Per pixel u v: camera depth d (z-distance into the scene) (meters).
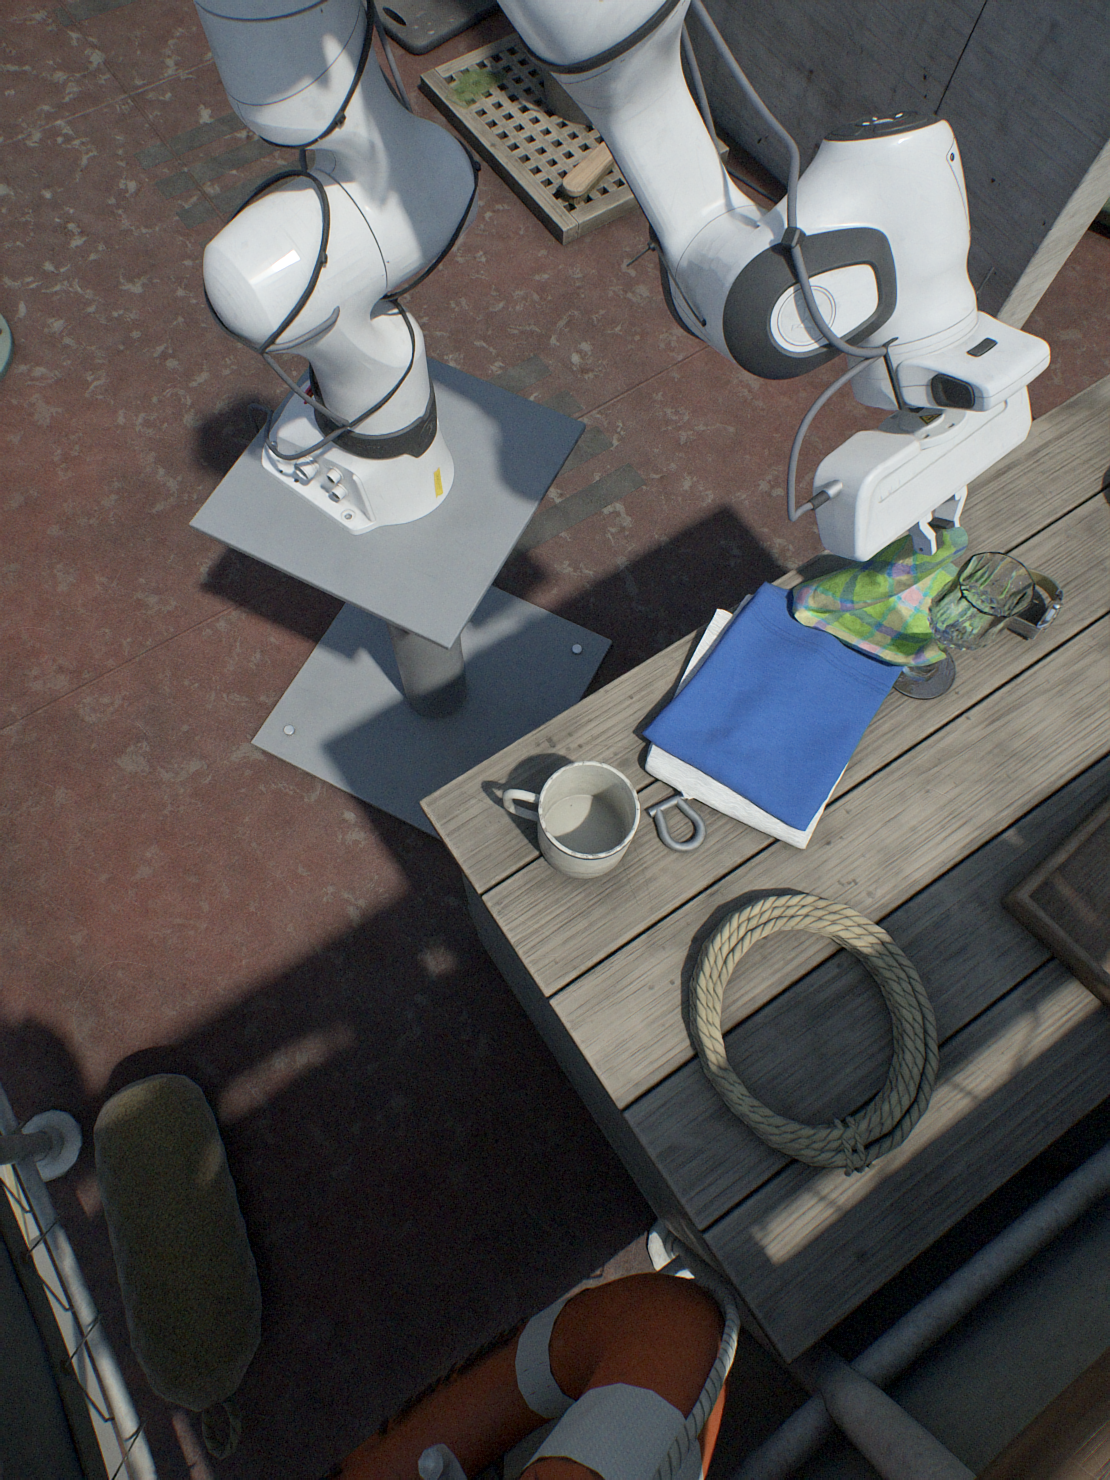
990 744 0.893
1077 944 0.792
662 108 0.646
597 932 0.827
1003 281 1.882
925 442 0.715
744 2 2.065
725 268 0.640
